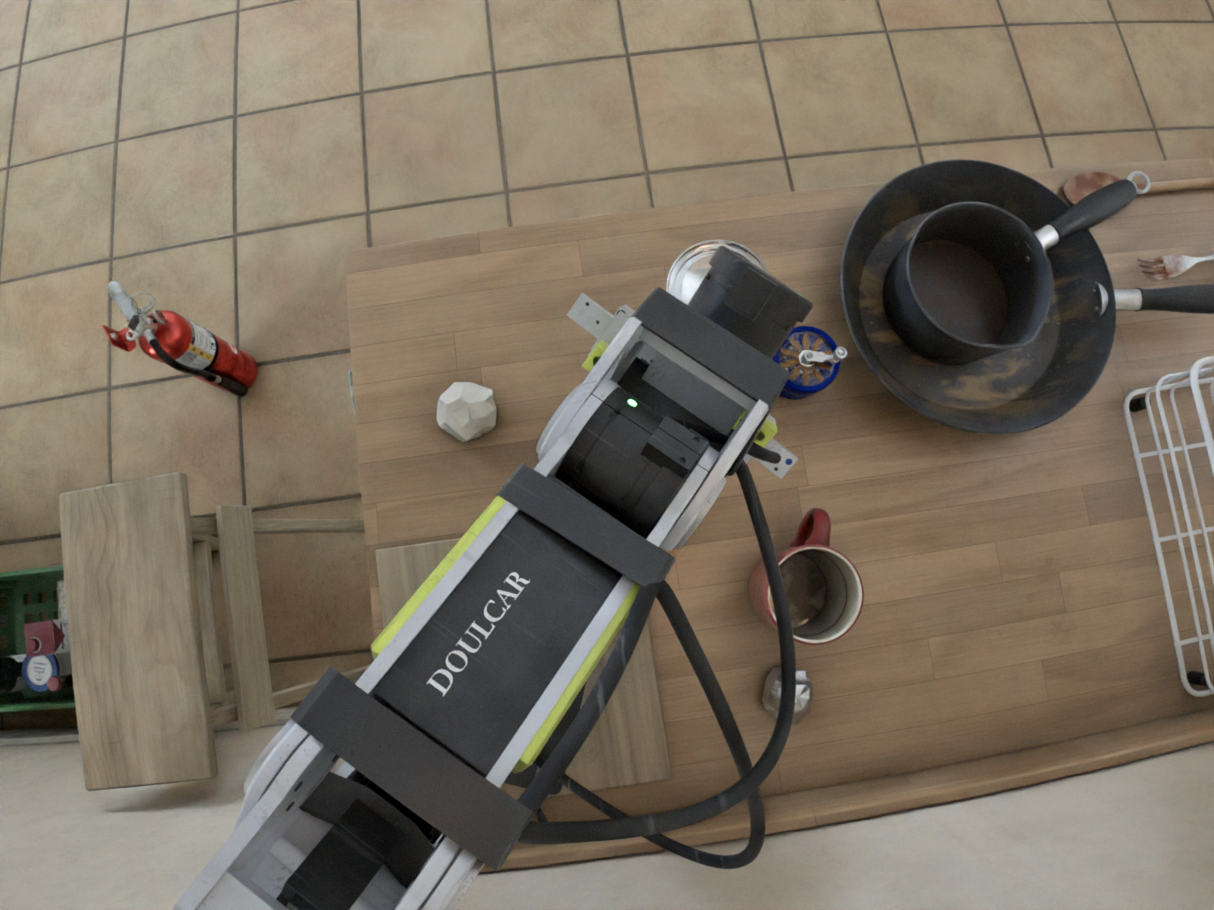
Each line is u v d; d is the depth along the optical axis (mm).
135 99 1752
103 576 877
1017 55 1751
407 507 678
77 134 1739
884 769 638
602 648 274
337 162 1712
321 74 1752
